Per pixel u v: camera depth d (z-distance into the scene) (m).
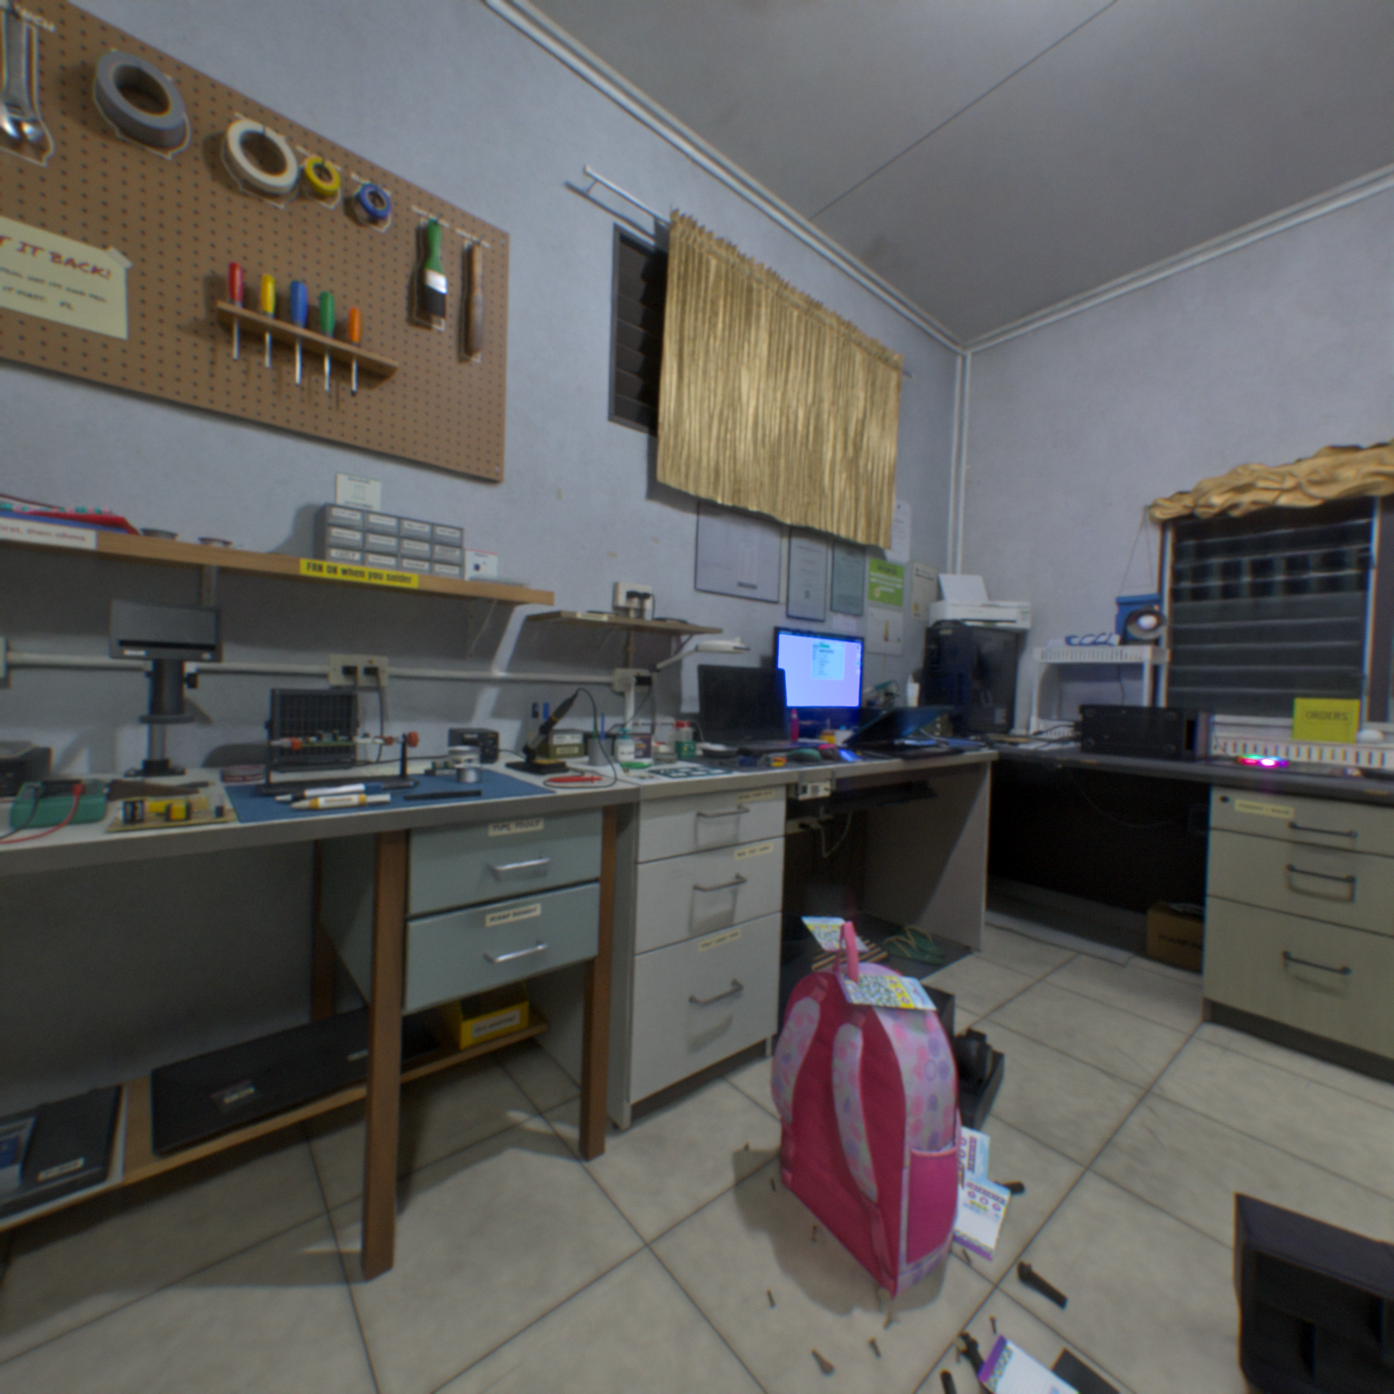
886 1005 1.023
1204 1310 0.993
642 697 1.985
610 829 1.237
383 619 1.493
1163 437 2.523
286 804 0.951
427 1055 1.318
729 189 2.138
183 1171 1.189
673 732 1.793
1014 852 2.885
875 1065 1.019
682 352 1.962
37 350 1.109
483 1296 0.967
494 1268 1.012
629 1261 1.031
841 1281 1.011
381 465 1.479
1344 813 1.632
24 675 1.125
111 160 1.161
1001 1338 0.910
